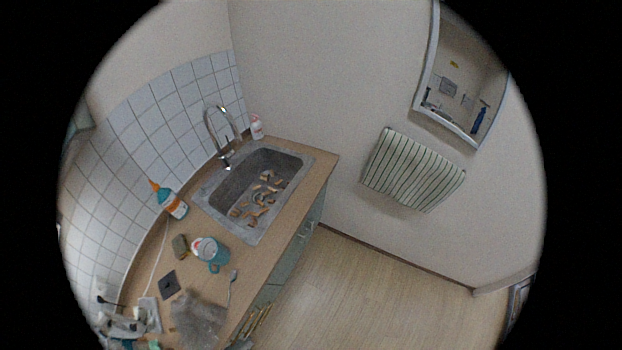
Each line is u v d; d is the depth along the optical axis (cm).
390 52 23.8
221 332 29.9
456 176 35.3
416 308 91.2
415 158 43.0
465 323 55.9
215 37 28.7
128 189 30.1
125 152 24.4
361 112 47.9
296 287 115.0
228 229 49.6
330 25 23.6
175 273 38.9
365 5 11.8
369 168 61.0
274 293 84.9
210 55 34.0
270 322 97.1
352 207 98.6
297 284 116.4
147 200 40.4
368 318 94.9
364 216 99.2
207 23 19.3
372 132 52.2
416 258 103.6
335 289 112.7
